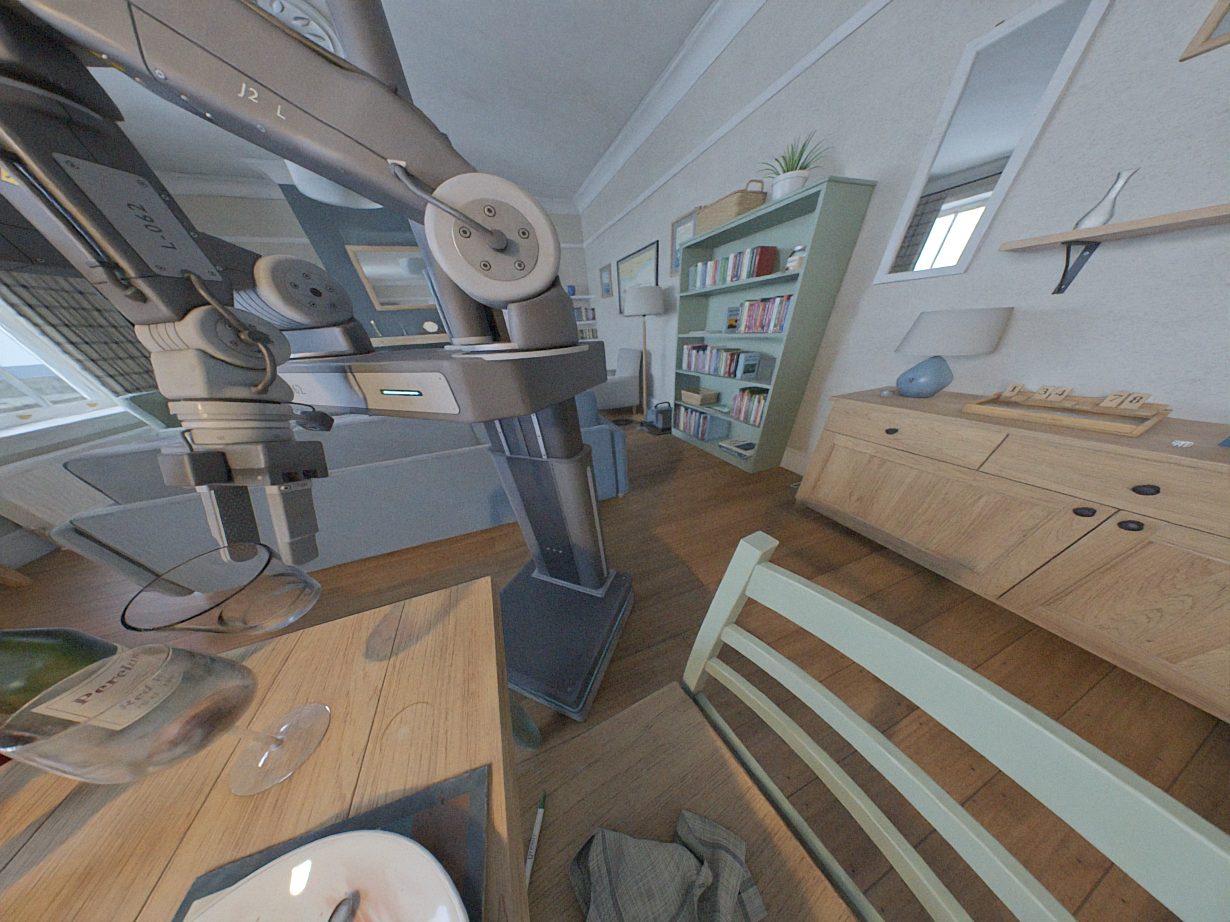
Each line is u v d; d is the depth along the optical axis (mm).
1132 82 747
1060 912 201
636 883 327
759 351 1947
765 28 1405
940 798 251
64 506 1709
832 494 1393
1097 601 794
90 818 261
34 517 1606
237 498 291
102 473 987
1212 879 149
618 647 986
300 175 1623
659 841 381
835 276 1396
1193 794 627
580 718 762
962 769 681
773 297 1634
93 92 186
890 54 1086
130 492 1037
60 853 243
